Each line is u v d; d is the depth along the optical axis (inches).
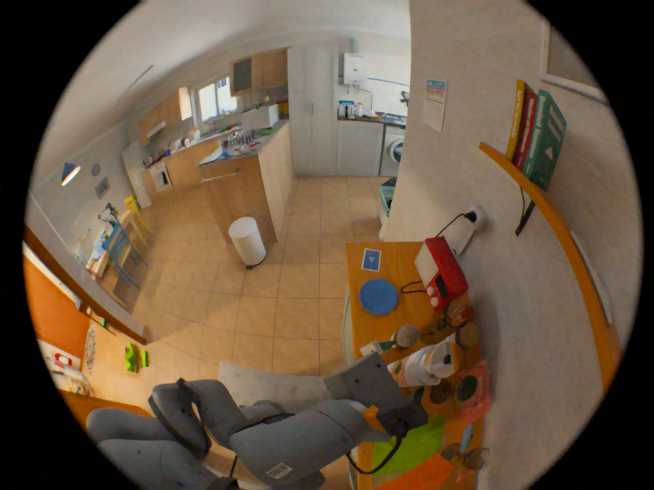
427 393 13.02
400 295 21.53
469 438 5.75
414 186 40.17
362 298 20.84
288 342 47.64
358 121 79.74
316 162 97.81
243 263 65.13
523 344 8.09
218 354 41.91
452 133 21.25
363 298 20.86
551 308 5.45
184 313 48.84
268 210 60.39
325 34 47.47
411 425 3.23
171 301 50.81
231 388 15.86
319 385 17.81
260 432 3.23
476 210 17.96
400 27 31.31
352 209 85.01
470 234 21.02
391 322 19.33
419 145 34.03
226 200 55.65
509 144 6.70
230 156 46.53
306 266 64.99
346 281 61.33
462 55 8.39
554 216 3.61
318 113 76.25
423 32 11.37
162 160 75.01
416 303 20.71
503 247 14.54
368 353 9.33
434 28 7.97
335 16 28.43
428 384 7.79
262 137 56.79
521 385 5.27
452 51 9.54
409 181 42.69
